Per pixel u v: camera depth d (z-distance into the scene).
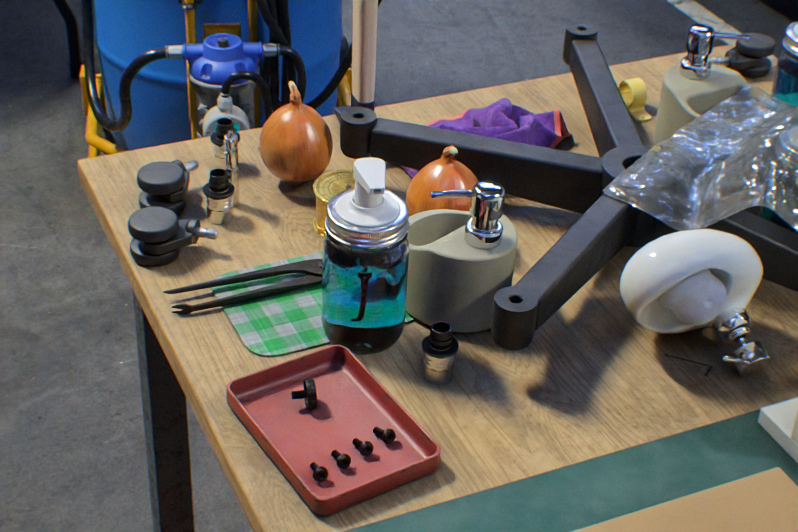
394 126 1.472
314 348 1.288
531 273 1.261
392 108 1.676
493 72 3.658
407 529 1.098
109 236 1.458
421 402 1.231
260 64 2.824
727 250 1.236
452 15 3.939
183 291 1.338
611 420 1.222
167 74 2.822
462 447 1.185
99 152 3.100
